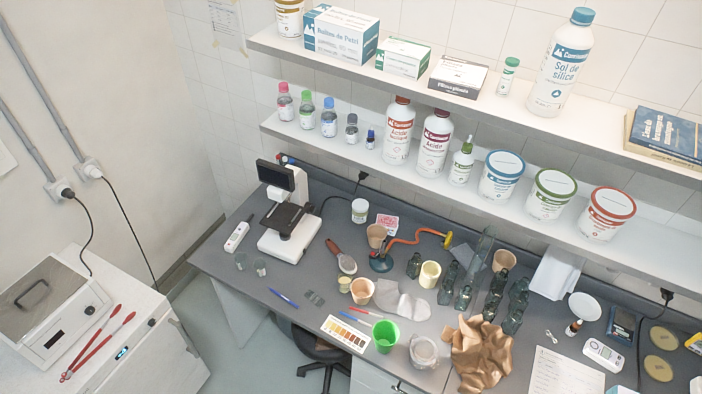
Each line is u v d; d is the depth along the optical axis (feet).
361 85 4.623
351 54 3.715
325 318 4.550
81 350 4.300
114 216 5.856
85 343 4.433
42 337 4.009
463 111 3.365
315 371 7.004
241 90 5.665
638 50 3.132
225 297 6.029
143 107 5.627
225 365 7.026
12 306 4.081
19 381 4.138
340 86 4.778
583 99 3.487
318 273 4.947
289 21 3.920
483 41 3.660
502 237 5.068
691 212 3.729
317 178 5.998
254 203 5.692
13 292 4.187
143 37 5.233
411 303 4.659
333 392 6.778
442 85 3.450
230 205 7.992
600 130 3.191
